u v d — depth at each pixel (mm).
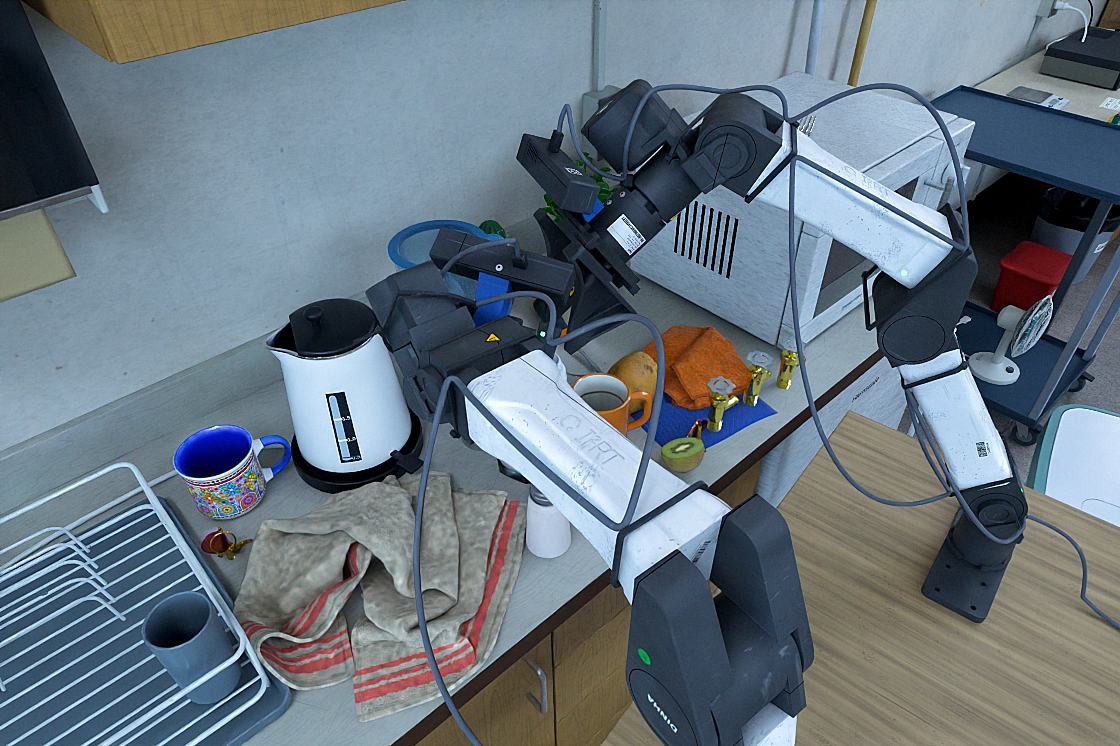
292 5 651
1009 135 2094
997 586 876
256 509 992
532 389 484
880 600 875
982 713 772
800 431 1211
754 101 680
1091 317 1961
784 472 1255
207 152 969
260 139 1008
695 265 1271
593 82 1372
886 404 1492
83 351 982
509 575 903
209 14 611
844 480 1017
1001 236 3259
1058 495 1390
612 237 706
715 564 428
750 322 1235
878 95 1364
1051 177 1880
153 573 913
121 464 912
